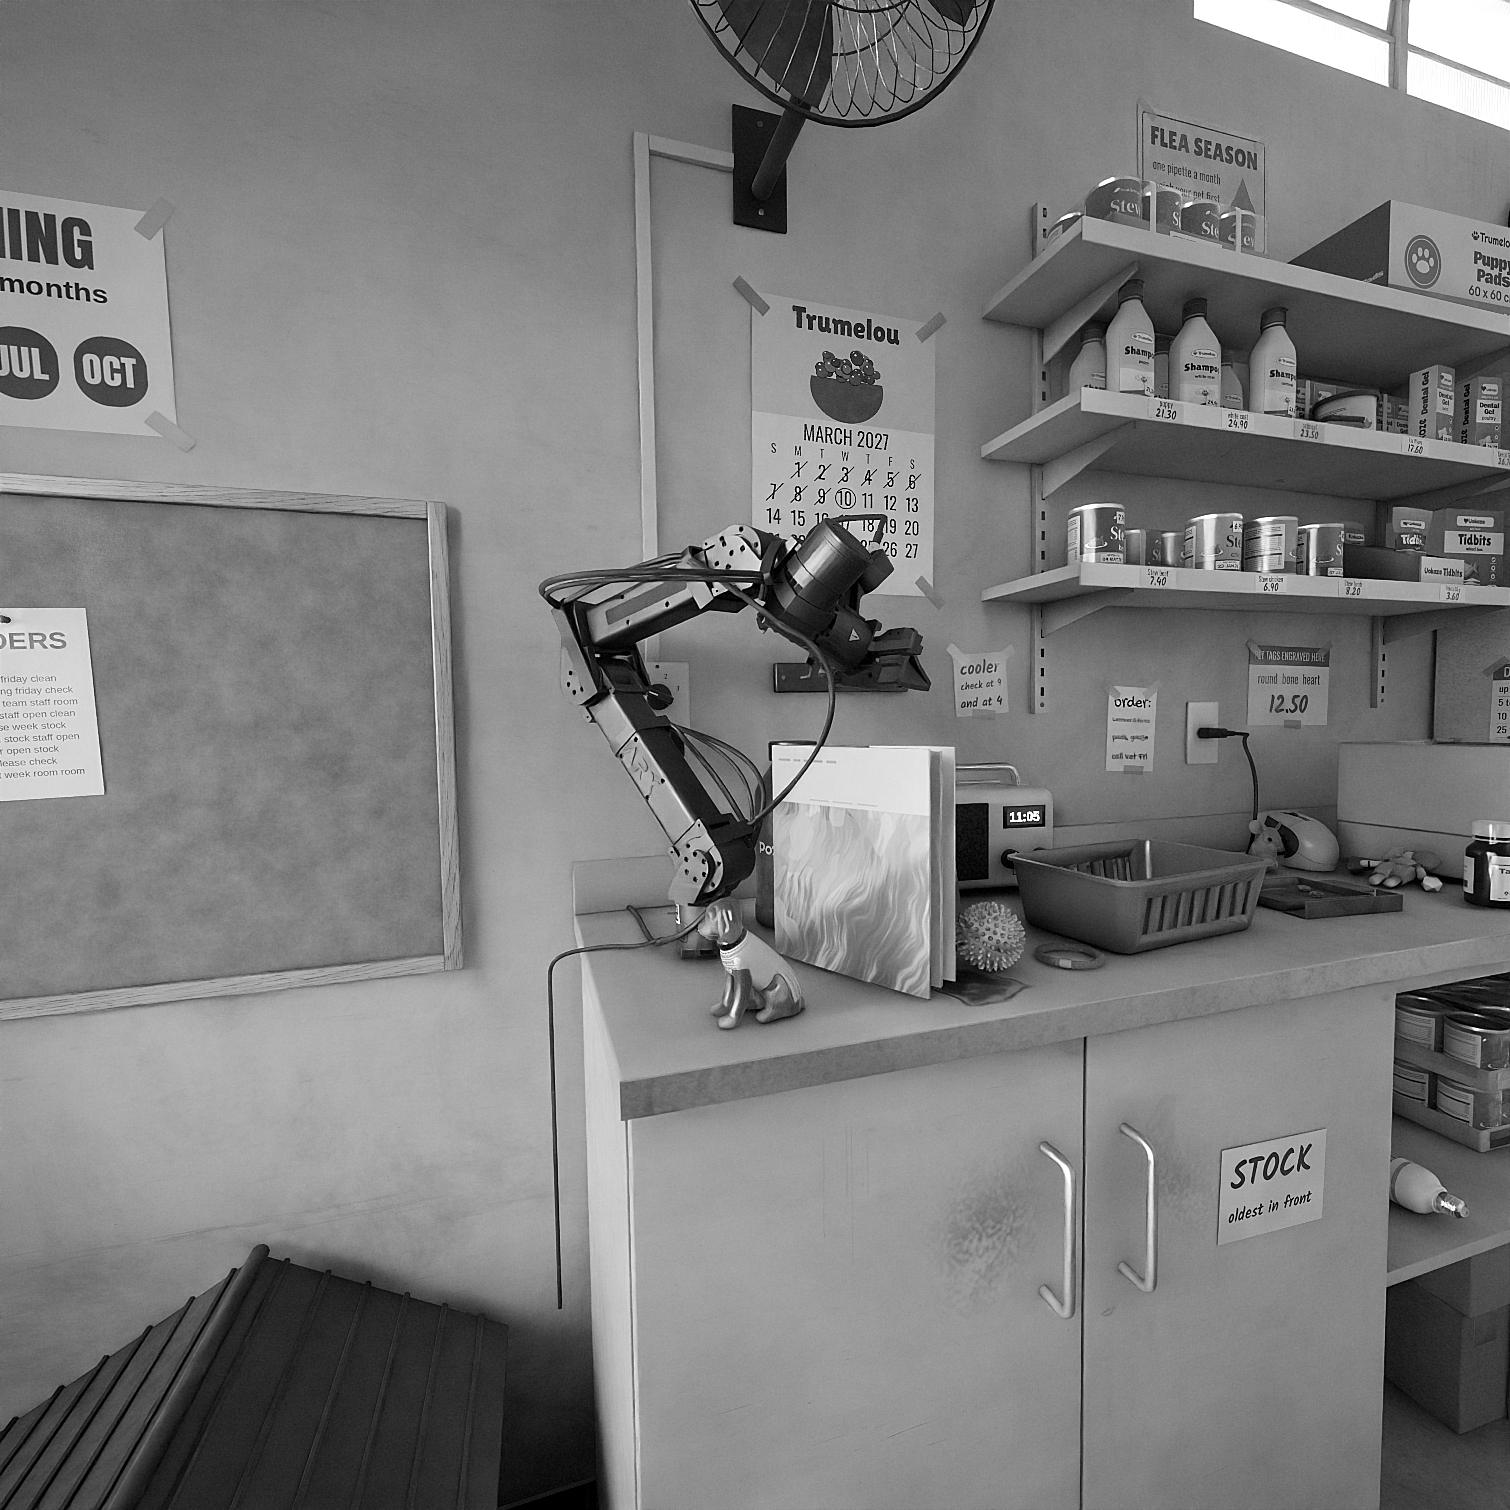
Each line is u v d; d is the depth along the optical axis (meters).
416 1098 0.957
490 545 0.953
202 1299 0.861
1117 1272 0.710
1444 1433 1.065
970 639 1.180
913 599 1.145
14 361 0.794
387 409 0.910
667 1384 0.575
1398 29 1.489
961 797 1.019
